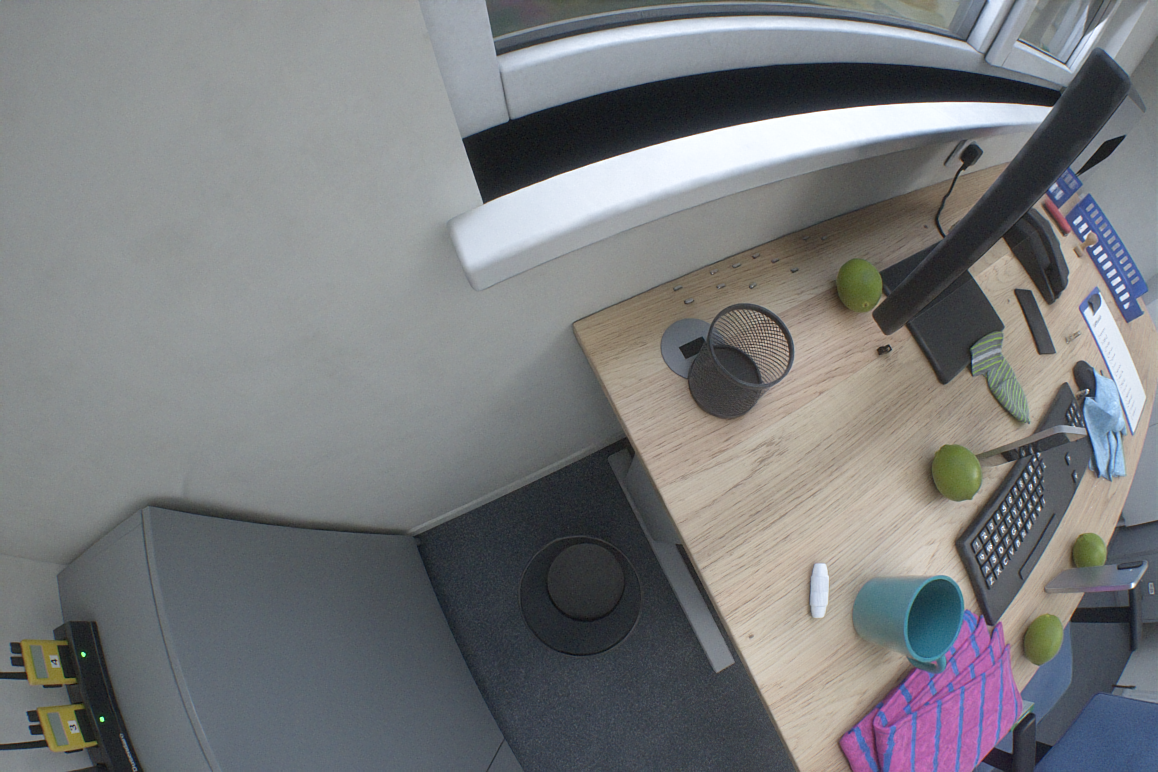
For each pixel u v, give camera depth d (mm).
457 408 525
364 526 809
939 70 377
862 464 399
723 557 375
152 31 59
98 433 192
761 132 285
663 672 949
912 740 258
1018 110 371
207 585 323
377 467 566
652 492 704
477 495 1019
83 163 74
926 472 390
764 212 433
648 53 278
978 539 339
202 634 278
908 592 274
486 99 264
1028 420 383
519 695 935
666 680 941
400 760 460
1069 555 324
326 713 392
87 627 201
